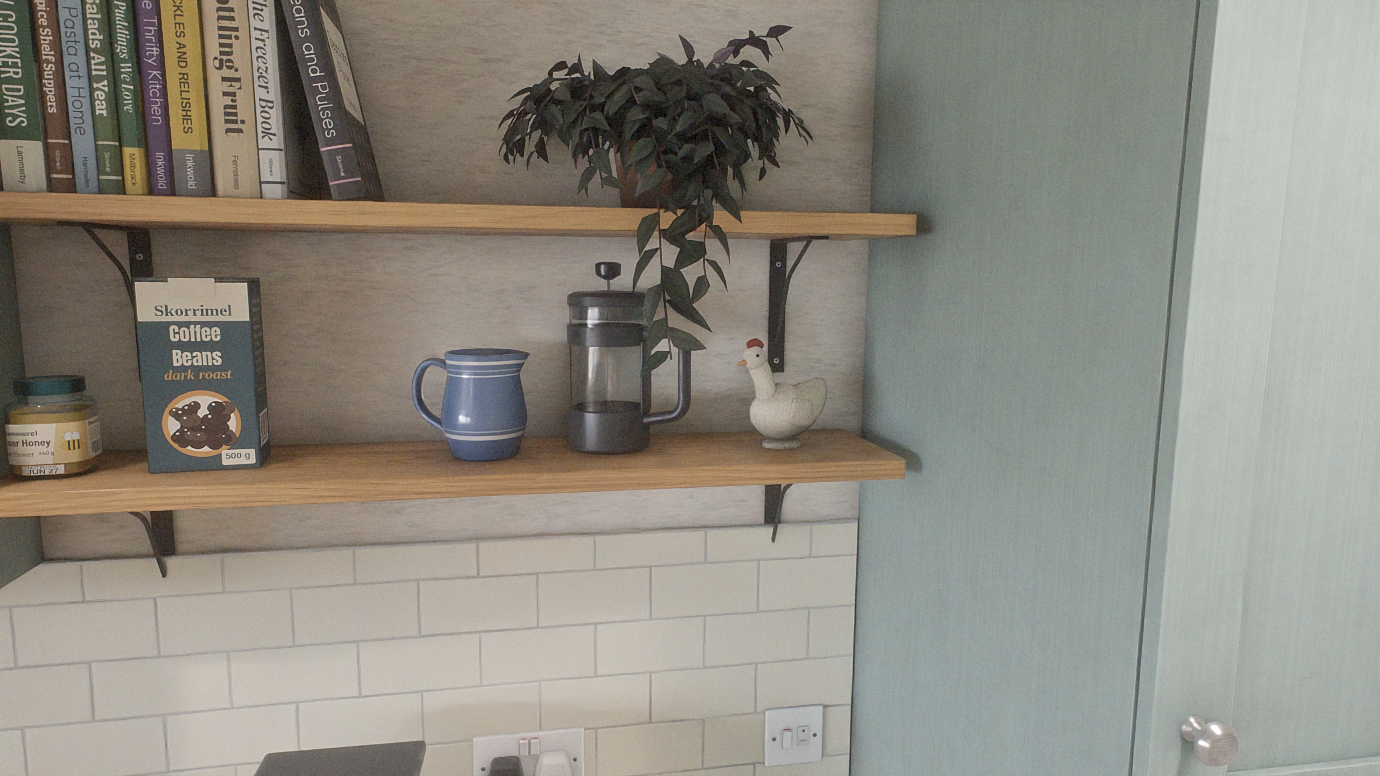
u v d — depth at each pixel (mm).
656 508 1178
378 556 1105
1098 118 718
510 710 1168
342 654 1113
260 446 949
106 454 1010
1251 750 706
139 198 826
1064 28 760
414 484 913
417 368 1011
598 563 1163
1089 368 735
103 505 858
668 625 1196
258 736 1107
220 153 849
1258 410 652
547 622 1161
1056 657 788
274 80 851
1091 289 730
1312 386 668
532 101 884
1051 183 781
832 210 1167
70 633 1047
